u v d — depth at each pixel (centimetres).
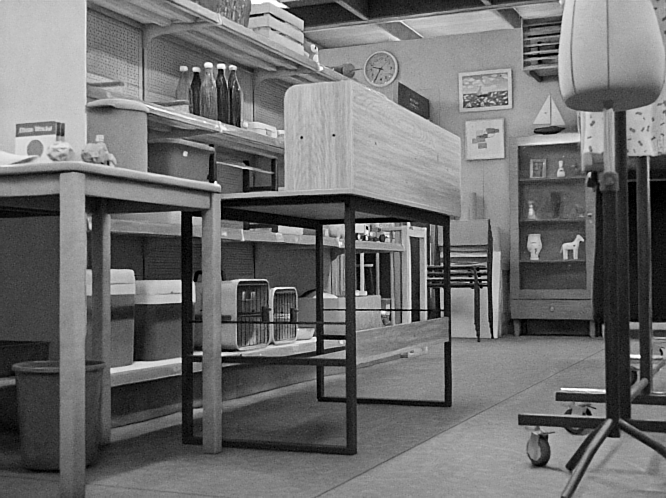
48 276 305.8
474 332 766.3
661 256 321.2
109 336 289.1
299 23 482.7
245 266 495.2
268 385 419.2
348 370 268.0
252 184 503.8
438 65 848.3
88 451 251.8
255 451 274.4
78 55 302.9
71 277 215.5
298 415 345.0
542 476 237.3
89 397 251.0
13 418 310.2
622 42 208.7
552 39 789.3
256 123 445.8
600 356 583.1
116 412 318.9
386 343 295.9
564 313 762.8
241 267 491.3
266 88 520.3
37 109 308.9
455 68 842.1
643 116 277.6
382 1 889.6
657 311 321.9
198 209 276.1
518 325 780.7
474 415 341.6
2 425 312.0
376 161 281.5
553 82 808.1
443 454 267.6
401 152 304.1
